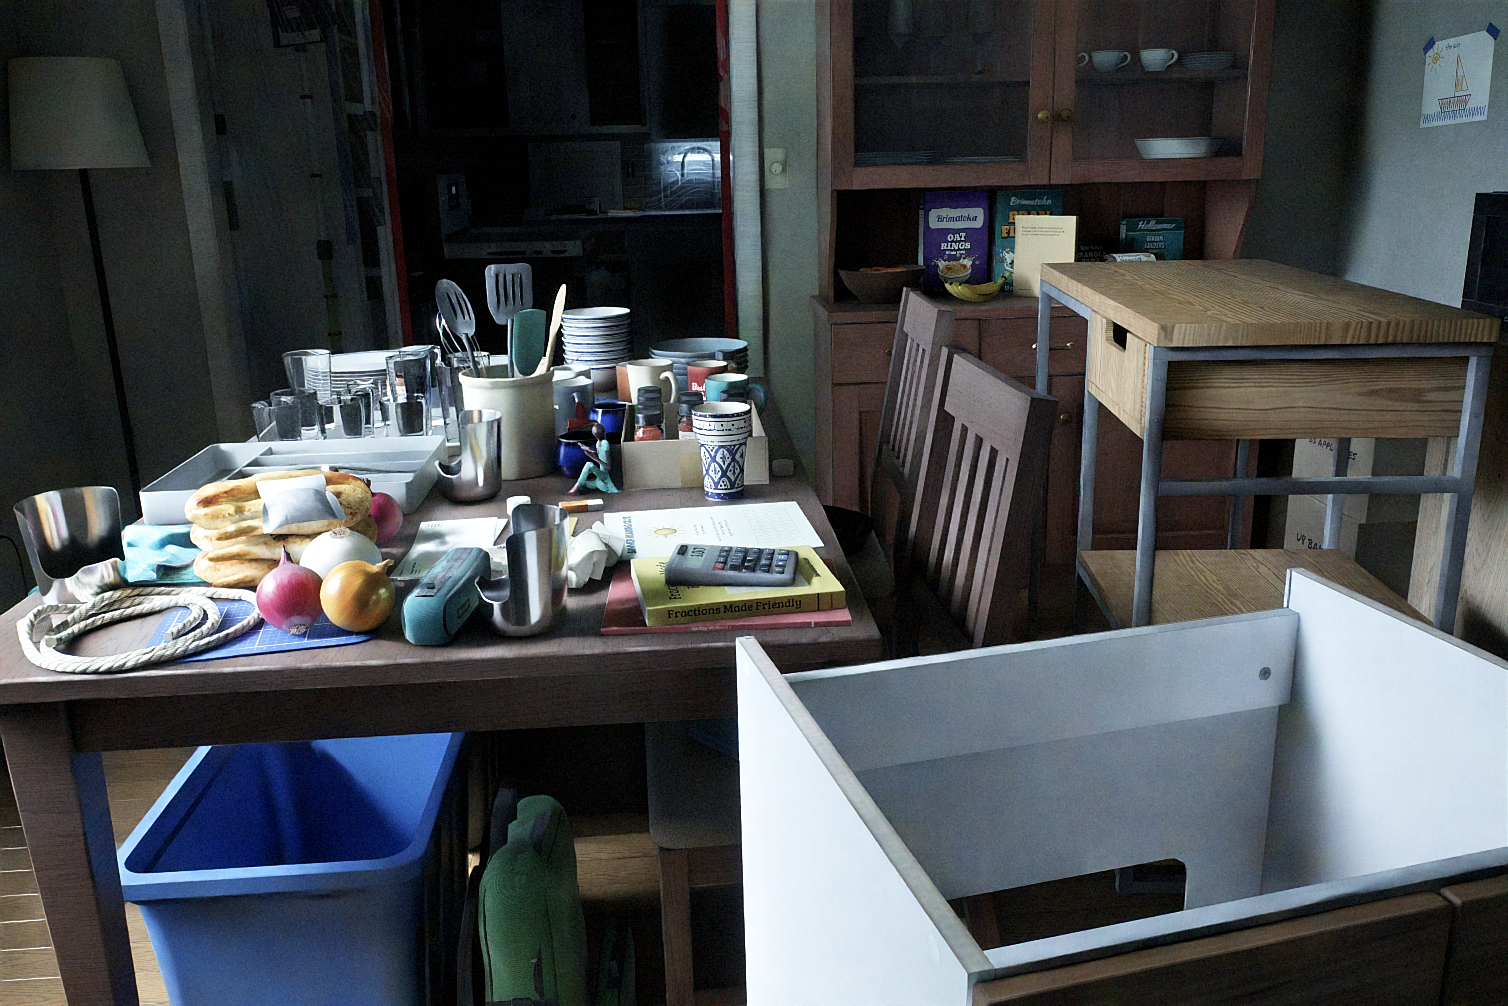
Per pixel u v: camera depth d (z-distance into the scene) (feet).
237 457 6.750
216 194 11.695
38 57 10.120
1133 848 4.258
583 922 5.723
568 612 4.569
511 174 24.573
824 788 2.914
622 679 4.487
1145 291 7.374
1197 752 4.222
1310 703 4.104
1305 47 11.919
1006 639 4.974
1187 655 4.039
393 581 4.954
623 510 5.868
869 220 11.924
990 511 5.174
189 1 11.229
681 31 23.996
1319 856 4.133
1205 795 4.281
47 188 11.421
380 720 4.460
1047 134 10.821
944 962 2.259
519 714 4.494
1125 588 7.279
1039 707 3.937
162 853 5.458
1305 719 4.136
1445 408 6.207
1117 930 2.264
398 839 7.011
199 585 4.964
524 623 4.284
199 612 4.542
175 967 5.208
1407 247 11.286
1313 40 11.907
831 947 2.987
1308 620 4.074
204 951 5.190
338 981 5.293
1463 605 8.278
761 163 11.836
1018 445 4.792
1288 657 4.152
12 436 10.665
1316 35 11.896
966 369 5.667
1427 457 8.597
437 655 4.202
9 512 10.564
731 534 5.439
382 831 6.995
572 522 5.661
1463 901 2.354
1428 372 6.162
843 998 2.928
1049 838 4.150
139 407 12.027
